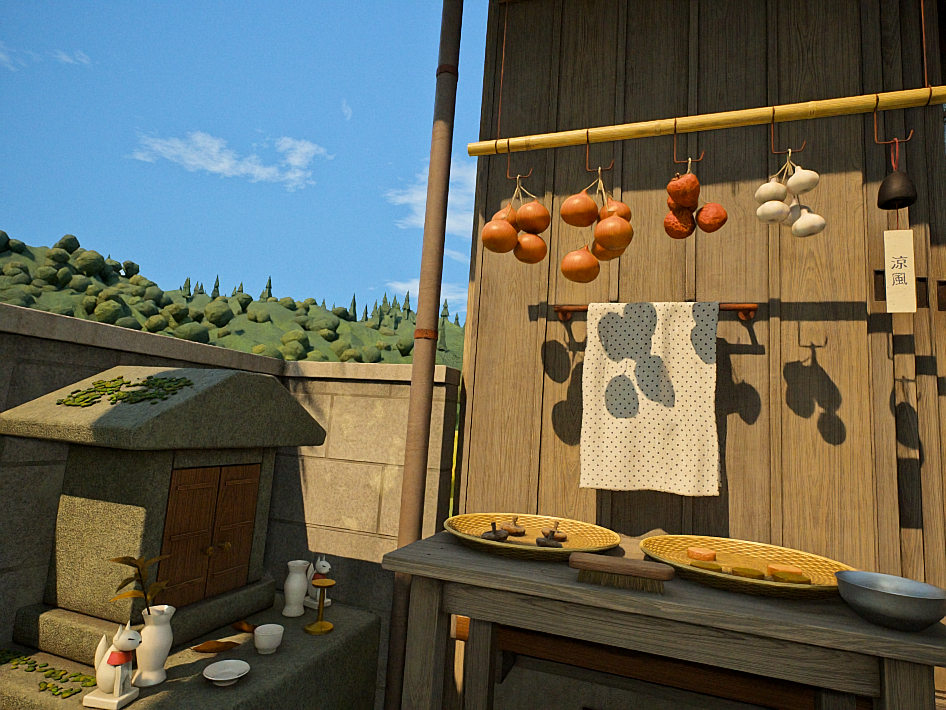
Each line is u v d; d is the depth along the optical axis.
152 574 0.946
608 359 1.298
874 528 1.155
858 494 1.156
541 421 1.408
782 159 1.309
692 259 1.337
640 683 1.382
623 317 1.294
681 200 1.056
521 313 1.472
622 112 1.455
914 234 1.270
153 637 0.844
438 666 0.945
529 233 1.193
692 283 1.328
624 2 1.502
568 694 1.436
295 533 1.651
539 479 1.387
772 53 1.348
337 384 1.682
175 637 0.969
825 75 1.305
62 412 0.929
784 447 1.215
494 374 1.471
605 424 1.273
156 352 1.312
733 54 1.387
